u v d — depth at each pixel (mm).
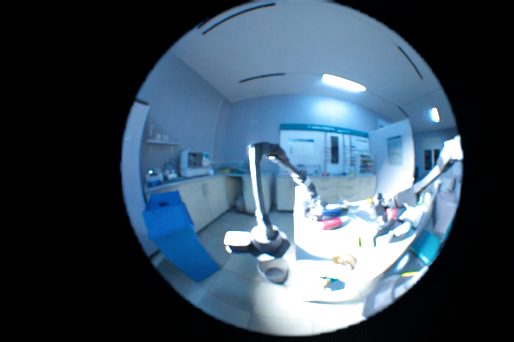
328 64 901
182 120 681
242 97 1973
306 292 76
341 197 1782
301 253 269
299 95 2070
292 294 205
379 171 1703
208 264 218
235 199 1707
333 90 1705
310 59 855
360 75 882
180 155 738
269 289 249
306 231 422
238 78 1194
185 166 741
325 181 1773
